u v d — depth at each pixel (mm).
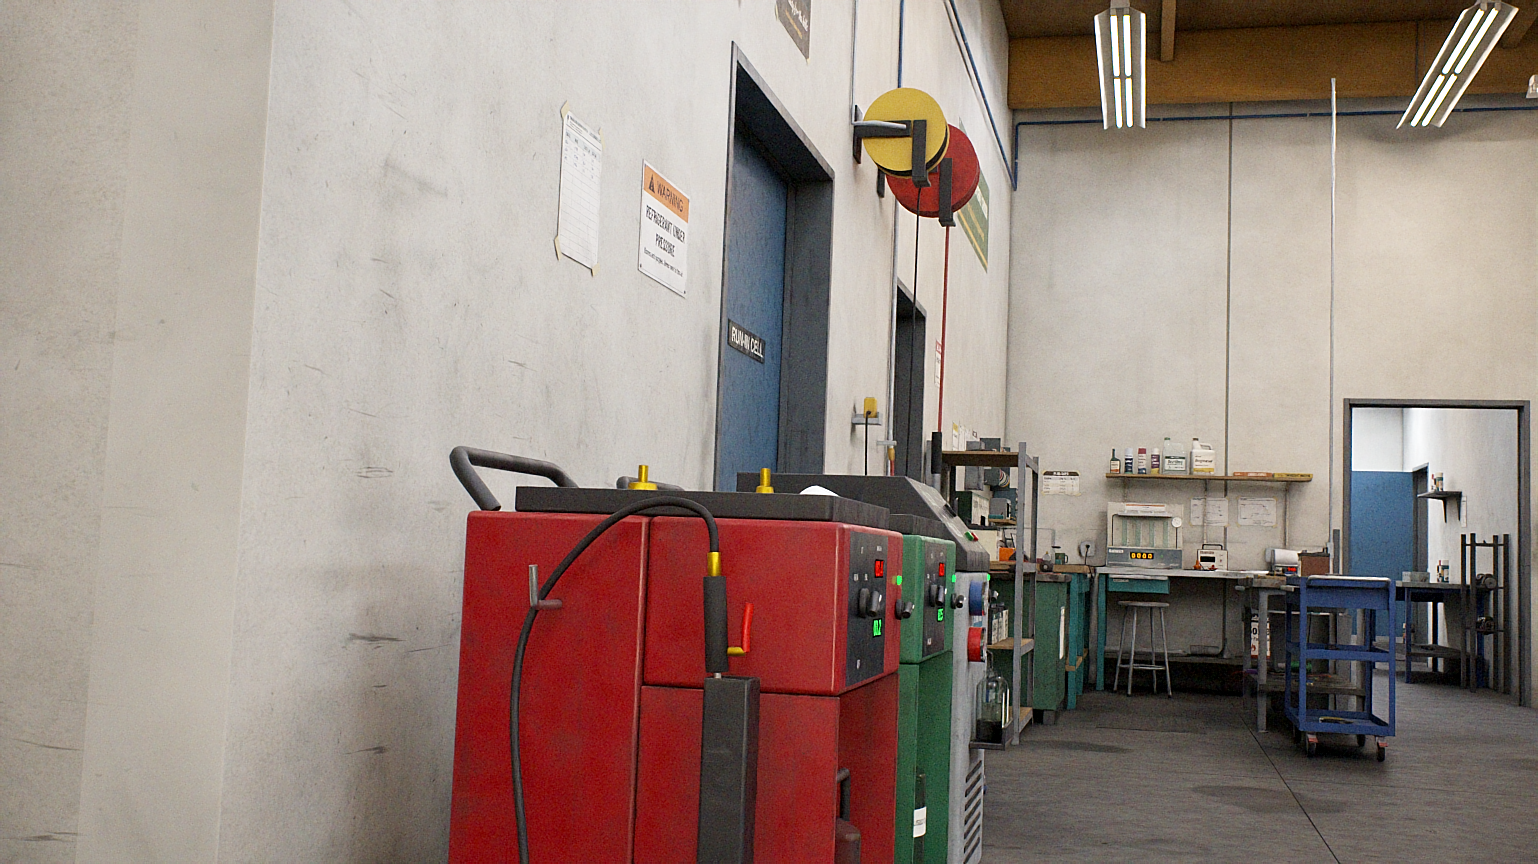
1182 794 6081
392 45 2280
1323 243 11790
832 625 1929
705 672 1963
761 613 1952
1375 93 11378
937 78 8061
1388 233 11684
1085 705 9918
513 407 2739
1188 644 11757
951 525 3426
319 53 2081
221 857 1891
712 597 1924
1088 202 12247
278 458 1999
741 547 1966
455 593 2521
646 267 3442
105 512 1964
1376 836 5257
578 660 2005
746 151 4892
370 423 2235
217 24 1991
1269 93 11487
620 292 3283
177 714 1913
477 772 2024
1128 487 11970
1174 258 12047
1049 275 12267
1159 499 11906
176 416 1952
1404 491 17080
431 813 2449
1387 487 17126
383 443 2274
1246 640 9999
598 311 3153
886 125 5713
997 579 8750
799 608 1941
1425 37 11258
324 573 2117
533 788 2003
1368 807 5924
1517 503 11433
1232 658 11140
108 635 1947
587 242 3078
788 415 5382
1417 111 11022
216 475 1931
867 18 6060
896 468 7699
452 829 2026
